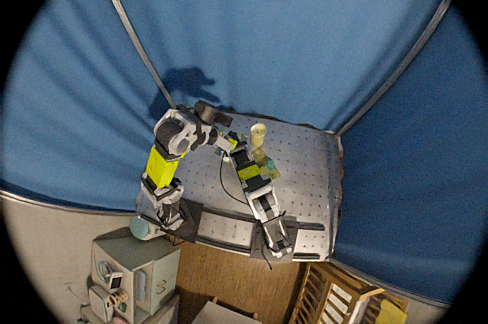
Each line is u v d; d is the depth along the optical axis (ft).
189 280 3.517
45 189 0.477
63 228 1.006
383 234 1.036
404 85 0.982
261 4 0.947
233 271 3.737
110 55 1.058
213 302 2.965
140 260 2.102
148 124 2.290
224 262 3.854
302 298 2.685
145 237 2.832
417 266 0.434
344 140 2.468
